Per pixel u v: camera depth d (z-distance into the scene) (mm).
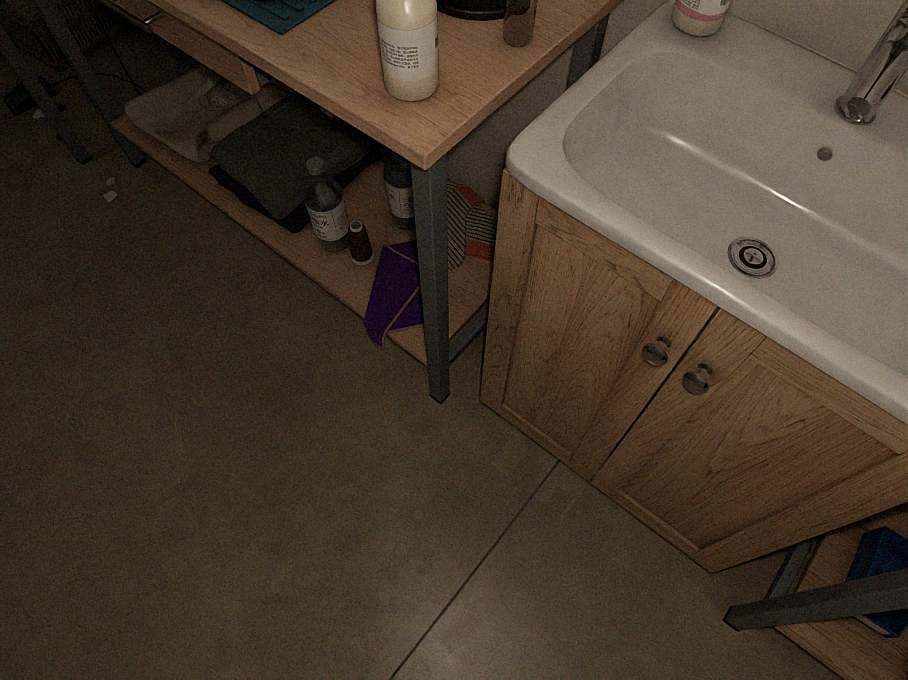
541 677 1171
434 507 1328
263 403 1439
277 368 1483
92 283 1596
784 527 866
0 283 1593
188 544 1282
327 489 1343
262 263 1632
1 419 1409
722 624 1218
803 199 813
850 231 795
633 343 807
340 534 1297
